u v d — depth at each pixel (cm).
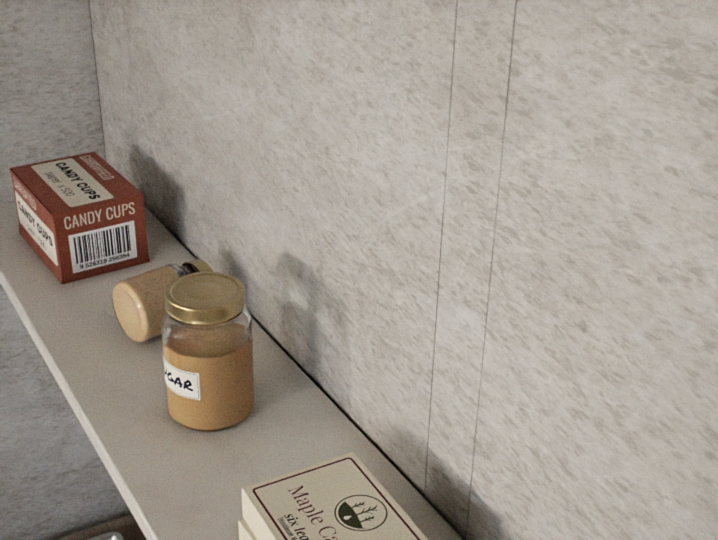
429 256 76.4
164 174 127.3
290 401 97.1
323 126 86.6
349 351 92.4
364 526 73.4
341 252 89.1
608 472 63.7
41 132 142.9
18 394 158.8
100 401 96.5
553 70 59.5
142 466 88.1
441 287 75.9
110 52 135.3
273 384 99.6
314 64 85.4
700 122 50.8
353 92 80.7
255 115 98.5
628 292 58.3
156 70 120.8
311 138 89.1
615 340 60.2
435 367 79.5
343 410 96.5
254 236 105.9
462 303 73.9
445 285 75.4
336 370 95.8
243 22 96.0
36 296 114.0
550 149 61.4
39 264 120.8
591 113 57.5
